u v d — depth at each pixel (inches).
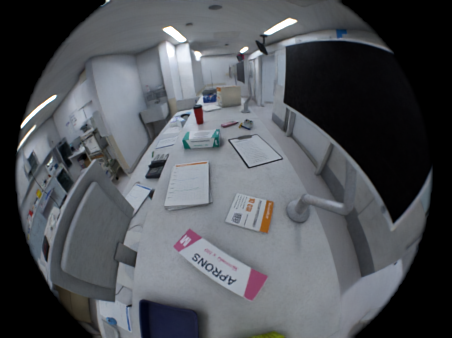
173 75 95.10
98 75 39.33
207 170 25.20
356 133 5.17
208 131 33.20
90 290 4.81
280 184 22.25
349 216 47.15
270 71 173.43
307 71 8.19
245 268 9.49
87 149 73.83
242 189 22.16
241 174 24.79
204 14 32.49
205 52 155.86
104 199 12.90
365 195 36.68
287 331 5.40
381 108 2.46
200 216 18.92
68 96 42.70
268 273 12.17
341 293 22.60
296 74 10.13
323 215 55.91
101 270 8.27
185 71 108.13
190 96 129.44
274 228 16.55
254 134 35.94
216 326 7.42
